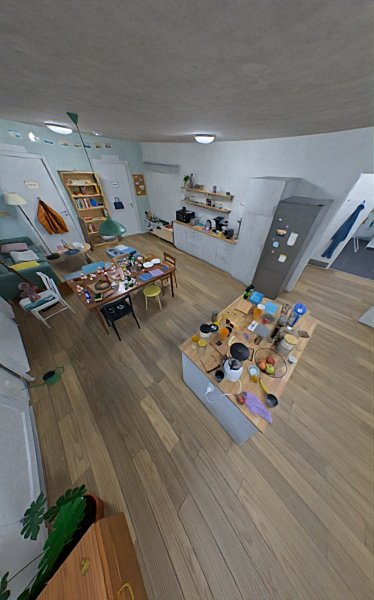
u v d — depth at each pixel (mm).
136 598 1042
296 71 652
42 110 1781
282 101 966
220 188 3898
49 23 503
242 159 3320
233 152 3383
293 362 1489
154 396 2089
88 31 502
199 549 1383
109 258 4816
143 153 5214
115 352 2534
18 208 4070
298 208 2499
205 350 1606
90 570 889
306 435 1872
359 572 1388
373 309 2960
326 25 458
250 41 489
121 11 424
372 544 1468
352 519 1529
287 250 2858
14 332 2501
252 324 1856
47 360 2440
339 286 4024
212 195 4127
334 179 2592
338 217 3965
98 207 4838
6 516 1251
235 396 1310
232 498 1541
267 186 2699
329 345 2744
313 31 471
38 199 4266
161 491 1557
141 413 1959
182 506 1505
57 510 1101
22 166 3913
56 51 628
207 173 3969
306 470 1688
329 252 4250
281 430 1887
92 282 2644
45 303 2694
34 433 1852
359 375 2400
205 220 4632
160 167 4939
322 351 2654
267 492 1576
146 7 406
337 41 518
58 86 970
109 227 2240
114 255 4595
